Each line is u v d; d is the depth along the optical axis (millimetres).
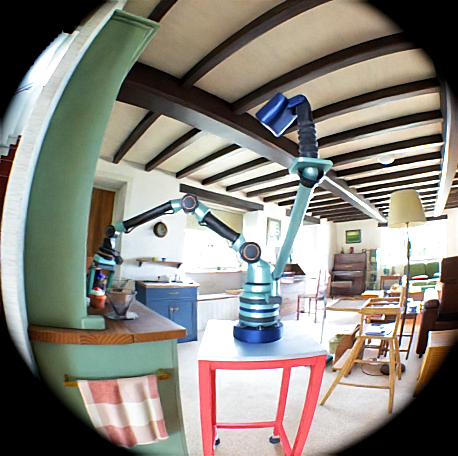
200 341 2675
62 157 461
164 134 2133
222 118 1560
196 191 3418
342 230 6633
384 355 1706
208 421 513
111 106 562
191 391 1425
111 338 471
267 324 703
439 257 4135
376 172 2768
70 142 477
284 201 4668
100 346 460
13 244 298
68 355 387
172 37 958
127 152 2487
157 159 2587
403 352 1647
